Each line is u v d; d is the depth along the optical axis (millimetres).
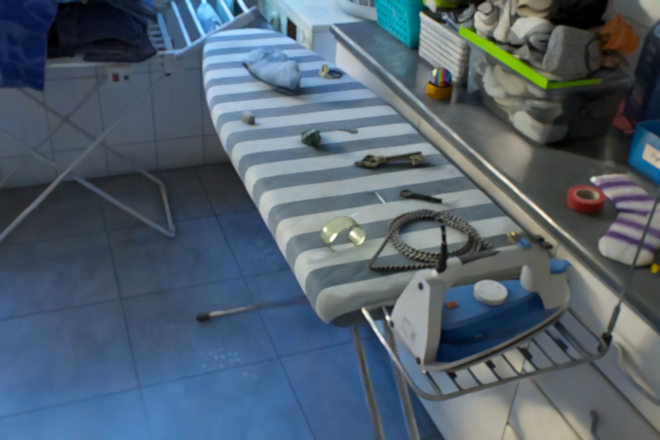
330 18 2212
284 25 2387
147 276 2455
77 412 1941
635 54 1684
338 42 2031
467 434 1665
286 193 1336
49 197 2841
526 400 1410
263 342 2213
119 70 2164
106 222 2716
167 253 2573
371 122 1619
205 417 1952
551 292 1036
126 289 2390
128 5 2157
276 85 1721
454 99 1619
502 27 1461
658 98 1447
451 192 1375
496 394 1515
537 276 1016
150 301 2345
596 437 1170
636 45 1365
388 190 1367
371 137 1555
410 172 1432
